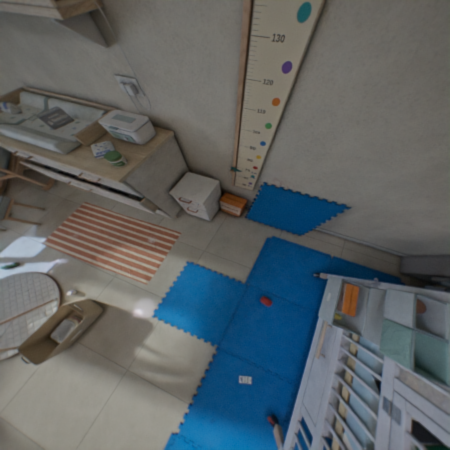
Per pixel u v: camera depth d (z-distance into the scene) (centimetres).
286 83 46.1
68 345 107.3
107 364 106.8
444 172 55.7
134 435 92.5
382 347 53.1
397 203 78.5
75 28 47.0
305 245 142.1
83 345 111.6
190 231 149.3
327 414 68.4
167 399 99.0
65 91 87.3
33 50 68.6
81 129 82.0
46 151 79.1
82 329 108.9
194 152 99.2
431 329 51.3
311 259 135.5
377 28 32.5
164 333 114.2
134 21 46.0
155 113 78.7
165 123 83.1
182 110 70.9
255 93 51.8
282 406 96.4
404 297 54.8
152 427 93.8
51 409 97.6
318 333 95.3
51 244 144.7
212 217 150.9
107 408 97.5
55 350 97.2
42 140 72.8
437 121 43.2
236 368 104.5
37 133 77.0
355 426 58.9
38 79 85.7
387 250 135.2
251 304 120.9
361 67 38.6
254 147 75.0
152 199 100.4
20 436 92.8
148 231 149.3
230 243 143.6
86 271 134.0
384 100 43.0
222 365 105.2
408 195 71.2
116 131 75.4
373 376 61.7
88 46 58.1
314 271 131.2
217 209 152.7
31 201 166.3
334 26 34.2
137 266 135.0
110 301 123.7
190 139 88.4
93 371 105.3
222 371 103.9
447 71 34.6
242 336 112.1
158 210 120.2
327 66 40.6
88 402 98.8
